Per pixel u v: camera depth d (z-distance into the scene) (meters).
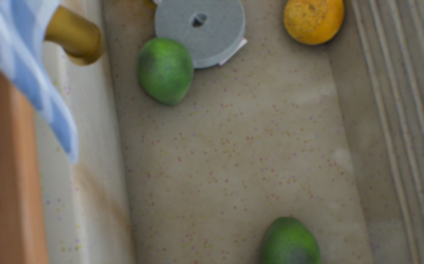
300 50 1.095
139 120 1.085
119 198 0.978
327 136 1.055
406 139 0.965
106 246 0.843
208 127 1.074
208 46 1.070
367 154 1.022
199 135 1.071
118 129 1.069
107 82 1.049
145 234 1.038
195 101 1.086
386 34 1.008
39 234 0.299
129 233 1.003
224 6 1.088
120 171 1.023
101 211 0.852
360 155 1.031
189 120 1.079
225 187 1.047
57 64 0.808
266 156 1.055
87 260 0.749
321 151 1.050
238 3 1.086
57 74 0.805
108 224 0.877
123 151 1.074
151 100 1.092
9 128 0.299
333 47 1.082
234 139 1.066
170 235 1.035
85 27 0.538
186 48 1.032
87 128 0.860
